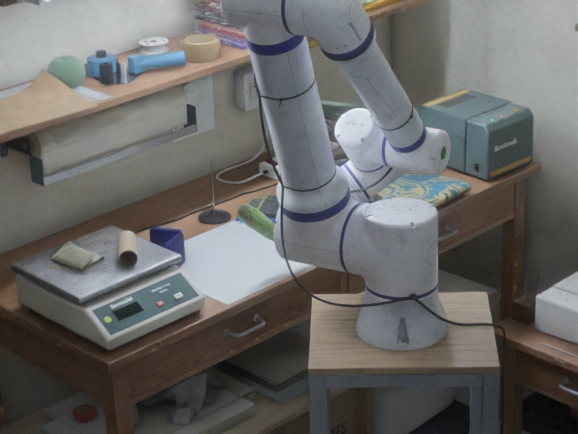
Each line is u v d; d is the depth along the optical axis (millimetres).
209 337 3432
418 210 3226
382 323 3254
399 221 3178
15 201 3745
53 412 3767
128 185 3993
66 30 3712
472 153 4020
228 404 3772
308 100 3065
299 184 3192
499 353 4367
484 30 4297
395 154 3340
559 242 4342
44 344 3438
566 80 4141
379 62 3030
